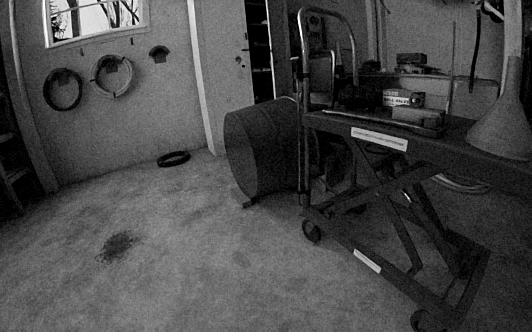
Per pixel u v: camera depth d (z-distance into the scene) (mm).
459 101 1484
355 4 3035
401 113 484
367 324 511
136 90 1969
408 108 463
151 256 884
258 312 615
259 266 819
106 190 1616
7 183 1046
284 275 763
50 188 1613
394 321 493
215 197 1397
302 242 931
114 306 597
